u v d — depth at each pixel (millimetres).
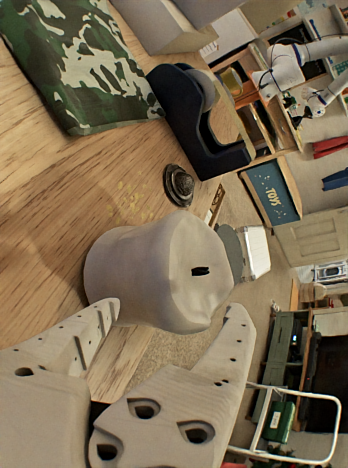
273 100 1704
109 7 254
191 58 399
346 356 1580
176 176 249
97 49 206
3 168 131
